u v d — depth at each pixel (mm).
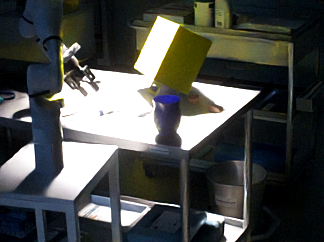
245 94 3022
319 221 3916
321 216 3967
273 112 3915
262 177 3708
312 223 3900
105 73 3336
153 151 2584
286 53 3777
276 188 4063
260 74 5762
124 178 4486
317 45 4125
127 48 6241
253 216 3624
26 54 4502
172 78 2933
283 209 4058
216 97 2997
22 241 3195
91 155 2488
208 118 2782
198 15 3981
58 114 2328
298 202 4128
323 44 5450
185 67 2939
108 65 6282
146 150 2597
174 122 2598
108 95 3056
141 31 4126
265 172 3669
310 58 5532
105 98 3022
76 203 2212
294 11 5474
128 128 2710
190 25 3979
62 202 2200
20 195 2230
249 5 5625
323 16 5383
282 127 5178
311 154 4357
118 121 2779
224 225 3178
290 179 4048
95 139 2684
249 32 3834
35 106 2291
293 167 4079
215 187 3578
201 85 3143
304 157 4204
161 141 2589
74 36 4567
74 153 2508
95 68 4770
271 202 4141
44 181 2310
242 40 3854
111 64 6308
